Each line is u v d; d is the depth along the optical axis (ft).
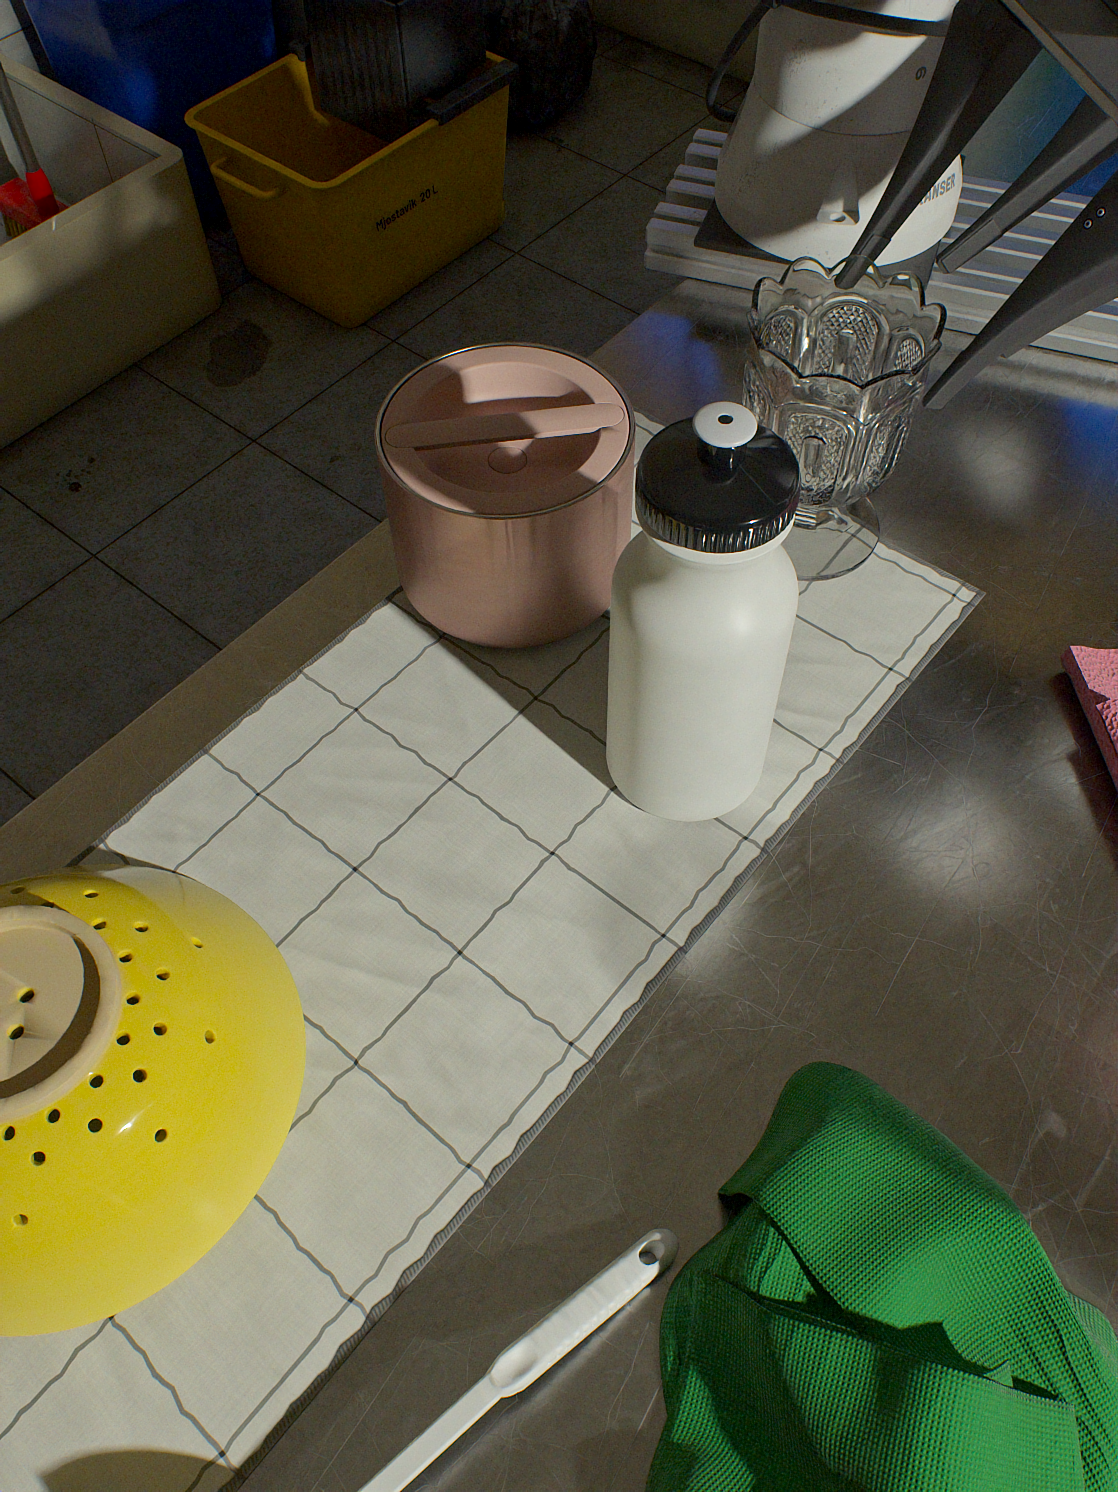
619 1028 1.692
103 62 6.366
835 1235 1.418
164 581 5.674
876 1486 1.253
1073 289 1.667
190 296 6.565
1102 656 2.003
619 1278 1.464
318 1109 1.633
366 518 5.884
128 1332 1.484
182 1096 1.481
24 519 5.904
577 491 1.816
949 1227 1.421
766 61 2.297
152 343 6.534
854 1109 1.535
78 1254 1.443
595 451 1.863
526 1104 1.634
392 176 6.198
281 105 6.625
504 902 1.801
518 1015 1.704
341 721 1.985
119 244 6.063
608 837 1.860
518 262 6.989
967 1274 1.414
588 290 6.840
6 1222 1.407
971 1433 1.252
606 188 7.386
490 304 6.780
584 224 7.185
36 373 6.083
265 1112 1.576
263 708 2.001
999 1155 1.592
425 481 1.831
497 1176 1.583
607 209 7.266
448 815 1.884
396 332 6.655
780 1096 1.613
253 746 1.959
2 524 5.887
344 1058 1.671
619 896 1.804
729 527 1.392
